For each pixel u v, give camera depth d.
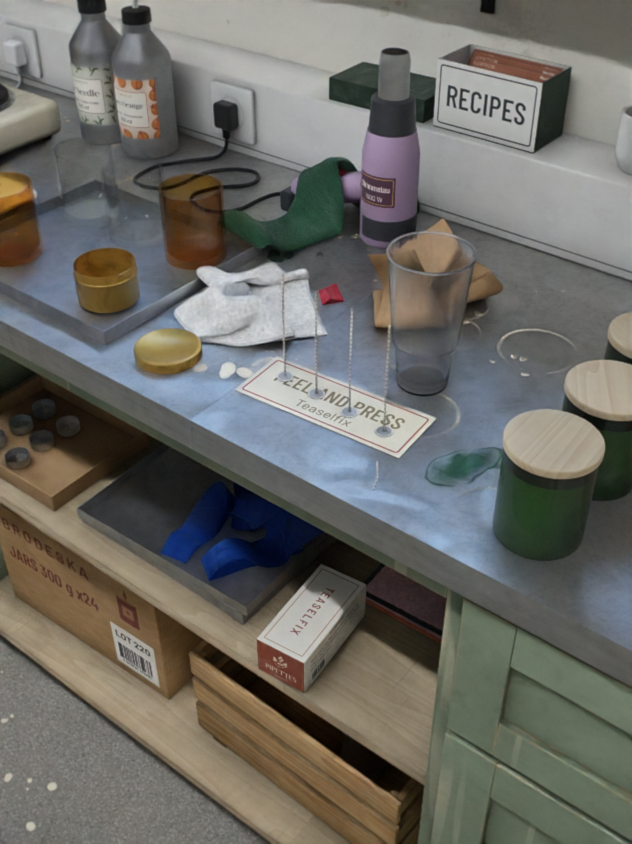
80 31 1.470
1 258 1.260
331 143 1.407
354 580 1.278
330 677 1.229
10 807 1.625
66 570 1.648
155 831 1.592
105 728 1.748
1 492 1.503
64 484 1.514
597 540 0.857
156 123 1.479
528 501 0.802
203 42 1.594
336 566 1.380
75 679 1.699
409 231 1.274
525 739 0.917
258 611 1.315
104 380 1.062
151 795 1.644
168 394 1.029
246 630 1.289
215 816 1.614
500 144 1.252
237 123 1.482
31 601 1.814
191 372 1.060
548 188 1.223
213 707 1.538
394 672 1.235
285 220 1.317
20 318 1.148
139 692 1.678
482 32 1.294
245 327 1.119
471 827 1.056
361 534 0.908
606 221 1.195
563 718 0.878
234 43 1.574
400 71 1.155
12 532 1.704
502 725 0.930
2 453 1.574
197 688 1.543
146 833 1.589
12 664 1.860
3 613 1.817
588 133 1.271
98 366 1.070
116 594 1.577
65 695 1.804
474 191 1.294
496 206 1.284
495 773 0.976
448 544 0.854
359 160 1.390
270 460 0.944
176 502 1.456
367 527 0.897
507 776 0.965
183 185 1.438
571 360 1.078
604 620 0.786
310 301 1.169
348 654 1.258
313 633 1.209
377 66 1.399
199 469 1.515
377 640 1.275
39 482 1.518
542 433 0.811
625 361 0.919
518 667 0.871
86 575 1.610
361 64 1.406
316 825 1.485
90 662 1.728
